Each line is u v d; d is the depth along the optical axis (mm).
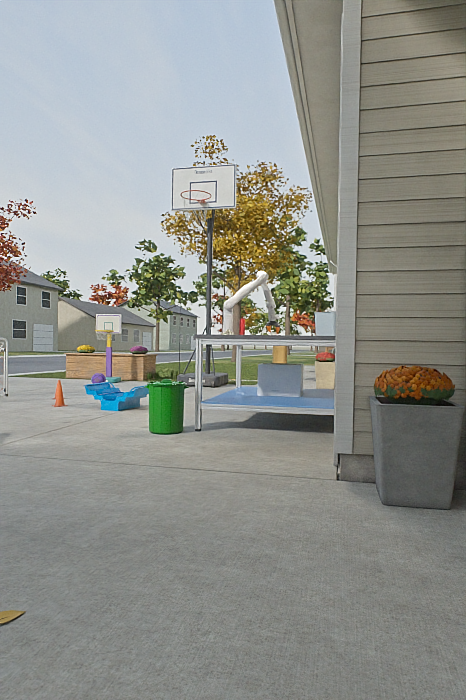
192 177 8002
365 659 1045
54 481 2353
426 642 1109
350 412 2427
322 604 1266
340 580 1398
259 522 1849
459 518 1928
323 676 989
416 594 1325
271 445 3295
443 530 1798
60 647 1069
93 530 1743
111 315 8544
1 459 2777
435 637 1129
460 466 2339
